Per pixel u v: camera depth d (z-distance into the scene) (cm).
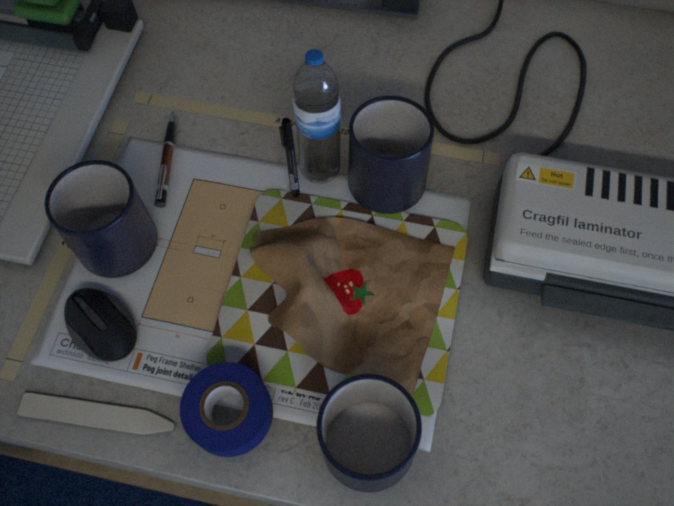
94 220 82.1
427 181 84.6
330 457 60.3
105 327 73.9
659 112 88.8
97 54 91.9
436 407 71.8
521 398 72.6
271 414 70.6
